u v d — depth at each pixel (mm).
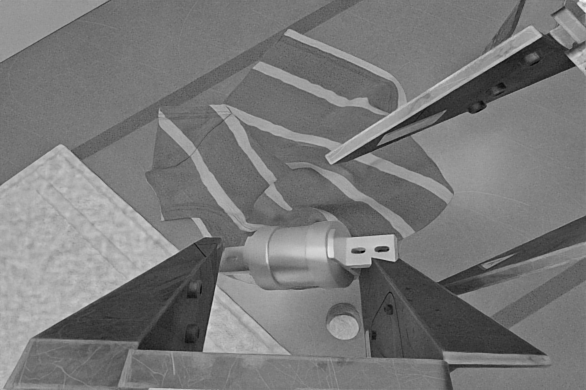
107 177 510
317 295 463
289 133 495
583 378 426
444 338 87
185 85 524
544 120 479
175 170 491
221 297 467
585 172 464
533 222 459
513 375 431
